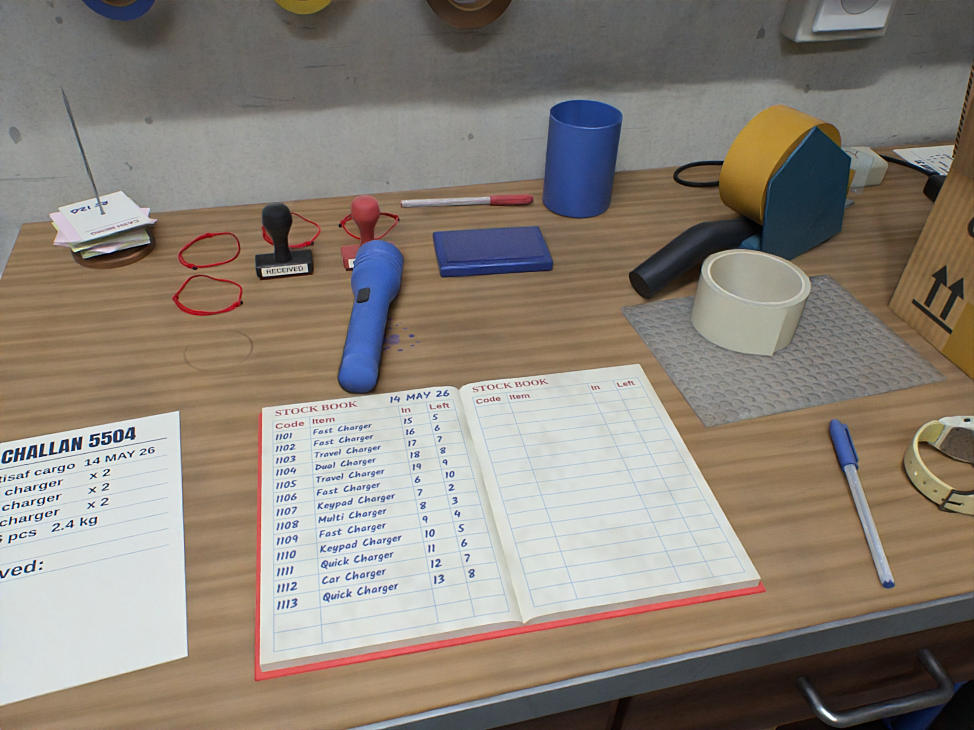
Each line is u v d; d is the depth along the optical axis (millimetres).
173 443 568
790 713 602
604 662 447
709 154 954
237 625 459
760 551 510
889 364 662
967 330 645
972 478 565
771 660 480
